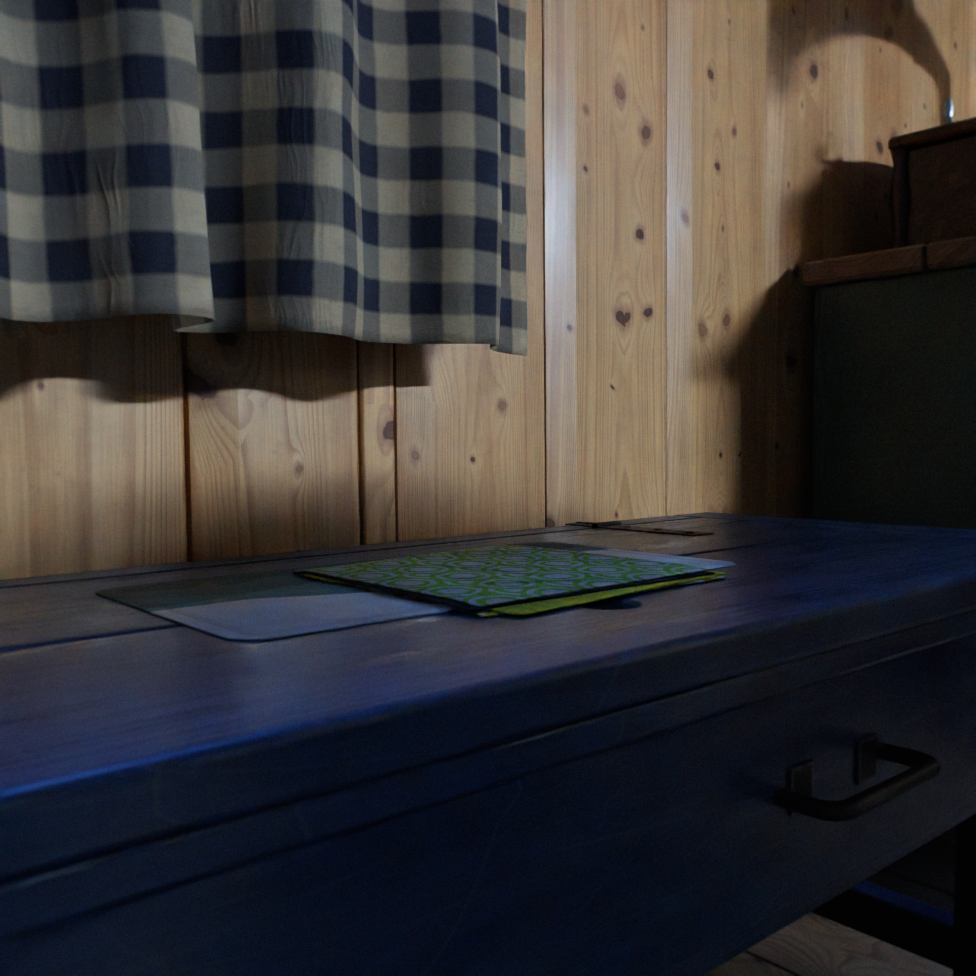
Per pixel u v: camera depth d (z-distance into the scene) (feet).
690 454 3.536
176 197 1.706
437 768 1.103
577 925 1.368
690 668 1.357
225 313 1.994
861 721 1.862
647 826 1.460
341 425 2.576
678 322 3.477
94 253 1.700
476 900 1.244
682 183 3.458
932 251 3.459
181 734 0.937
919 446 3.593
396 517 2.734
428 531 2.781
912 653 1.985
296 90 1.939
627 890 1.435
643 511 3.378
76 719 0.991
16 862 0.792
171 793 0.875
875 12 4.258
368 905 1.136
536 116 2.986
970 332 3.436
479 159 2.237
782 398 3.909
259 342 2.414
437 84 2.208
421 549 2.436
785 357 3.909
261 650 1.303
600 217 3.184
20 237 1.678
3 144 1.652
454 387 2.818
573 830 1.356
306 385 2.504
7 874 0.789
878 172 4.325
